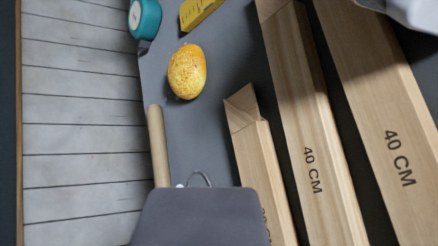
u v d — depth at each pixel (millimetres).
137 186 1487
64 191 1326
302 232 338
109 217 1381
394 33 271
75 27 1596
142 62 655
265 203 353
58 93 1446
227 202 94
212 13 474
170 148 556
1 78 1330
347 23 286
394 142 251
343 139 305
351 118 300
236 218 87
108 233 1358
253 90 385
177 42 549
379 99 261
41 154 1331
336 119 311
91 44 1609
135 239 79
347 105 303
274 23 352
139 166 1524
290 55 334
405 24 173
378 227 277
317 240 302
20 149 1276
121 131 1536
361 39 275
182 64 468
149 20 582
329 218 293
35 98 1389
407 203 243
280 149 364
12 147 1268
